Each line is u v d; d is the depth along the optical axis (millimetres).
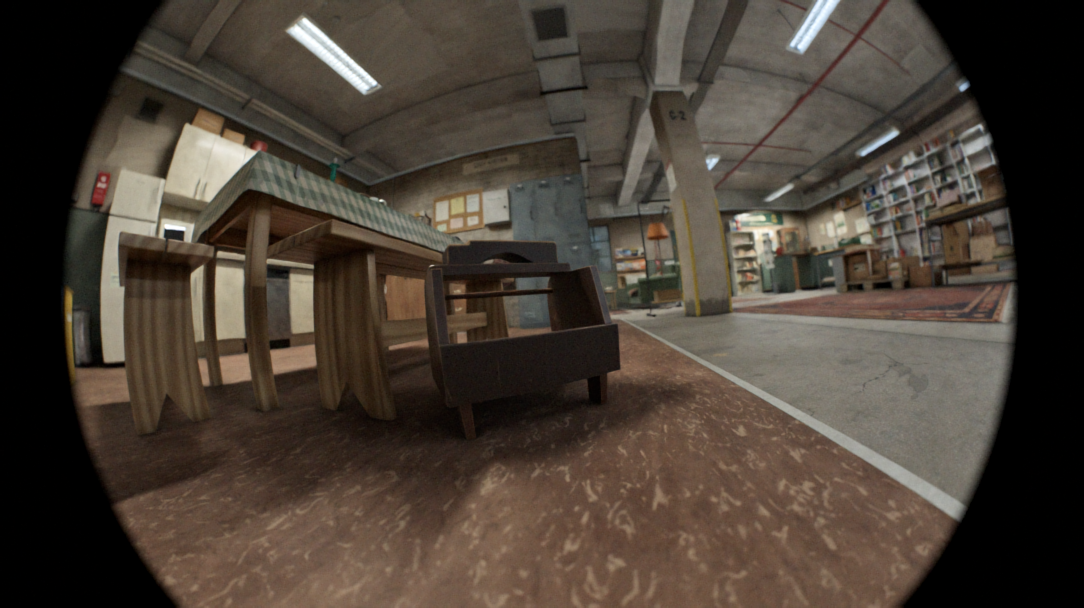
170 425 234
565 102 3040
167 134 720
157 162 706
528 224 3336
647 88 2807
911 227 2292
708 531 192
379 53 2224
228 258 1532
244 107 1642
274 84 1914
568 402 682
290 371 1101
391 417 589
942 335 250
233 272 1613
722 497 237
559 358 573
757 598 87
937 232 1499
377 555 182
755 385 558
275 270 2134
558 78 2592
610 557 192
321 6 1242
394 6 1635
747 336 1178
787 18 1364
